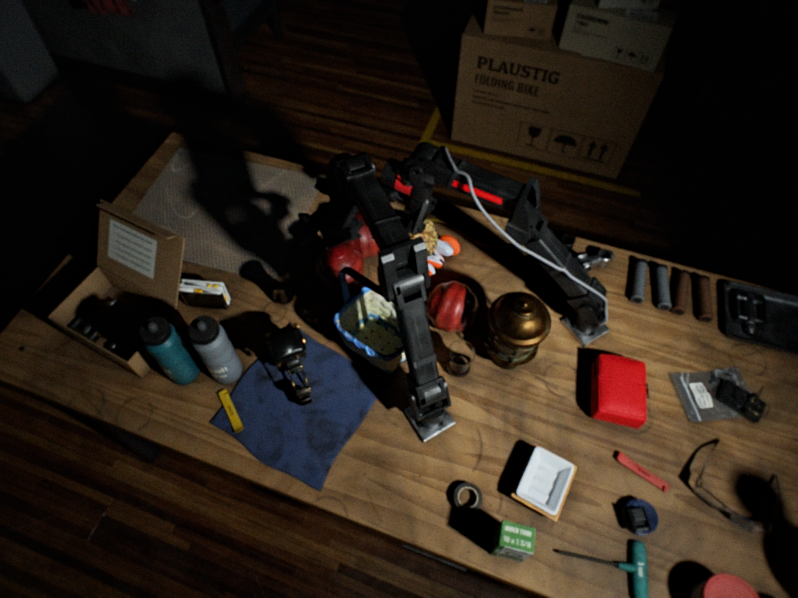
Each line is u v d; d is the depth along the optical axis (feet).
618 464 3.846
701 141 9.773
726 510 3.670
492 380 4.212
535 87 8.426
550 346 4.368
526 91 8.536
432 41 11.558
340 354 4.344
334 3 12.436
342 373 4.254
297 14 12.198
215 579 5.978
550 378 4.216
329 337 4.435
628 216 8.808
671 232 8.617
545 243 3.842
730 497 3.716
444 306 4.158
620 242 8.514
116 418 4.071
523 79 8.389
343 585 5.934
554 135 9.000
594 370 4.110
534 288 4.677
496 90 8.711
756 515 3.651
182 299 4.652
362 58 11.245
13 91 10.329
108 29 9.939
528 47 7.968
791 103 10.326
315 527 6.265
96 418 4.097
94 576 6.007
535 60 8.073
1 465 6.693
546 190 9.138
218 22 9.172
